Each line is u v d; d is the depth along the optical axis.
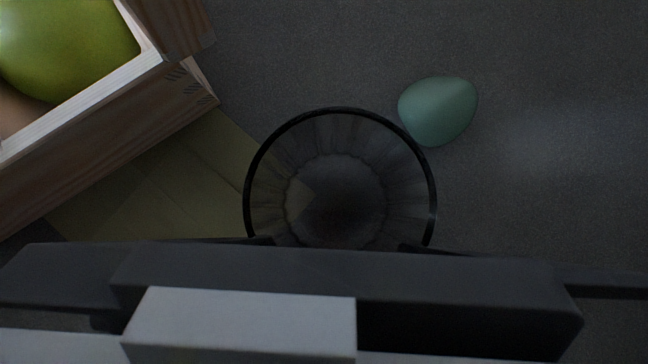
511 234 0.213
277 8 0.230
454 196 0.216
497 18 0.222
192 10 0.139
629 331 0.206
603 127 0.215
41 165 0.175
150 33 0.137
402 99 0.203
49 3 0.165
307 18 0.228
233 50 0.229
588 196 0.212
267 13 0.230
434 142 0.201
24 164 0.166
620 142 0.214
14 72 0.173
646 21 0.218
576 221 0.212
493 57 0.221
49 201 0.212
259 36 0.229
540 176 0.215
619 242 0.210
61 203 0.224
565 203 0.213
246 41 0.229
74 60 0.175
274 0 0.230
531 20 0.221
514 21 0.222
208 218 0.222
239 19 0.230
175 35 0.146
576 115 0.216
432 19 0.224
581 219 0.212
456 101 0.196
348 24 0.227
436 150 0.218
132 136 0.199
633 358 0.205
